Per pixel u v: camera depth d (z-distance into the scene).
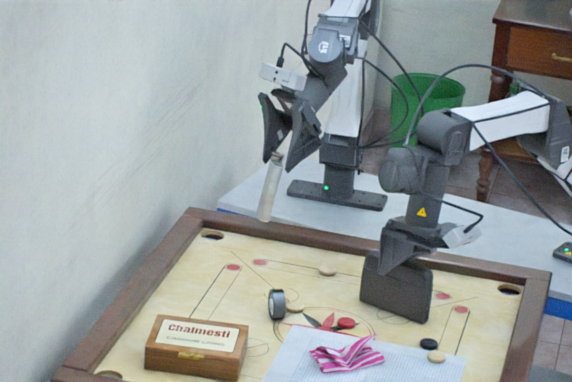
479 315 2.708
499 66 4.576
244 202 3.129
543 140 2.715
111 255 2.688
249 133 3.539
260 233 2.924
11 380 2.304
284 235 2.913
